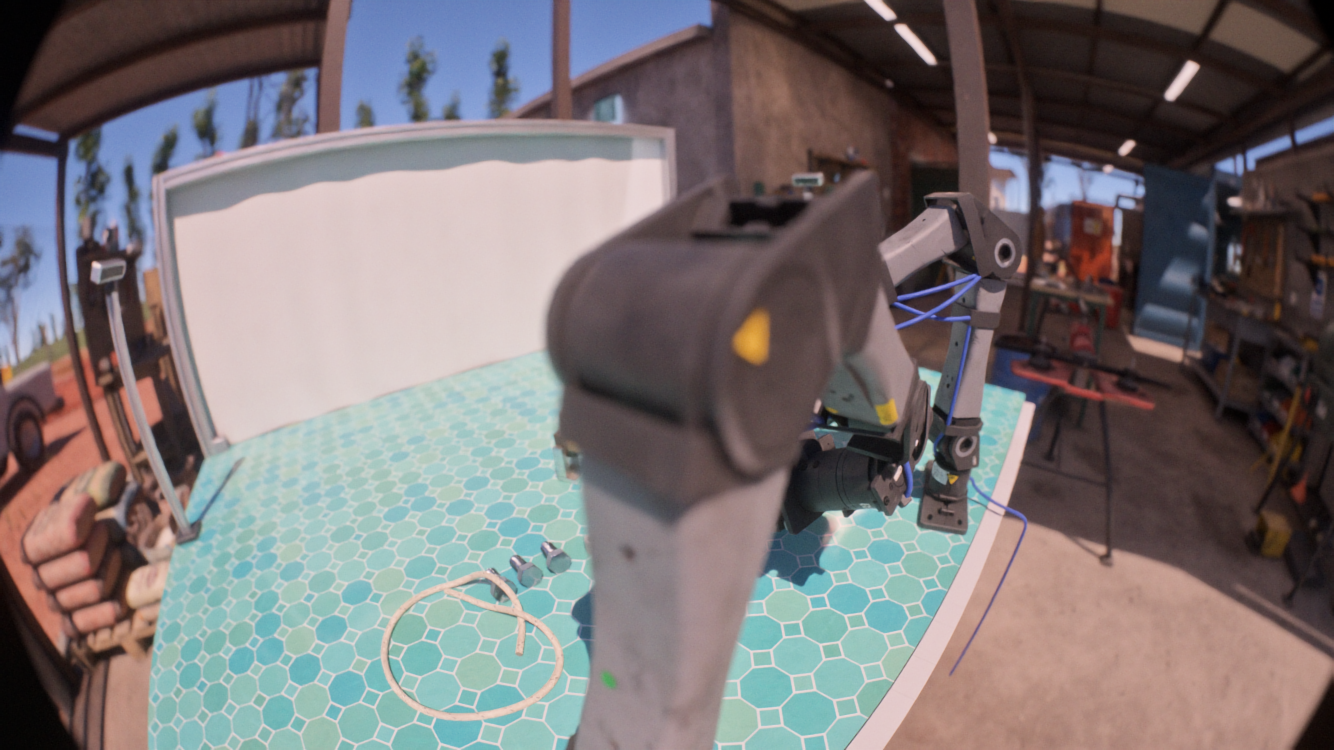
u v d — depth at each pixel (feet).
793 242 0.389
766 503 0.488
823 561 1.731
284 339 2.828
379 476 2.345
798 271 0.405
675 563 0.425
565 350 0.475
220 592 1.152
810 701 1.106
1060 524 4.551
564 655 1.314
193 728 0.463
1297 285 3.055
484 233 4.034
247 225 2.378
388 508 2.051
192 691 0.604
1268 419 4.041
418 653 1.222
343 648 1.146
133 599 1.669
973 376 1.731
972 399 1.766
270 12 3.080
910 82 17.380
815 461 1.396
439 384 3.855
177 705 0.494
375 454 2.597
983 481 2.106
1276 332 3.661
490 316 4.287
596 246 0.526
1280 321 3.980
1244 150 4.890
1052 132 18.788
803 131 13.366
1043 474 5.712
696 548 0.413
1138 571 3.254
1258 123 3.455
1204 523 3.336
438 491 2.247
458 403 3.430
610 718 0.546
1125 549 3.682
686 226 0.613
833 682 1.163
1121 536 3.922
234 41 3.258
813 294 0.437
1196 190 8.789
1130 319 15.653
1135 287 19.496
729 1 9.662
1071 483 5.321
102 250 3.298
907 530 1.844
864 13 10.543
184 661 0.700
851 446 1.231
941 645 1.220
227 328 2.411
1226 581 2.232
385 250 3.377
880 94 17.338
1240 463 4.037
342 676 1.025
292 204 2.650
